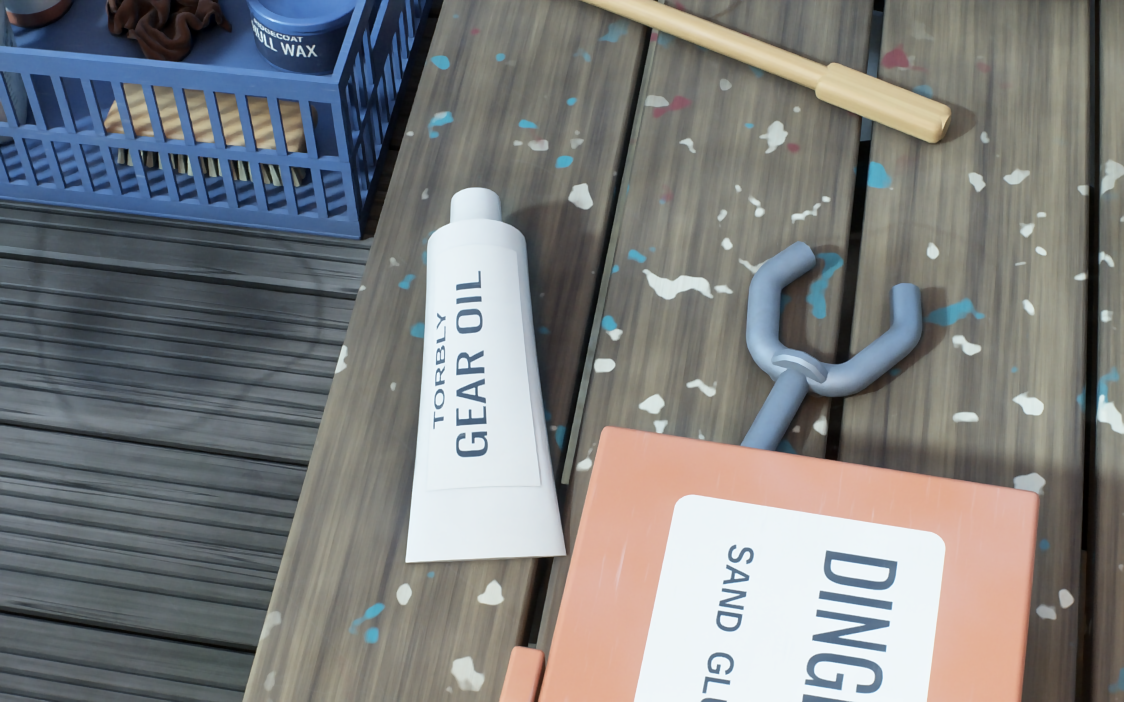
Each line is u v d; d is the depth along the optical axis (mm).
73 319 1497
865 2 938
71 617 1354
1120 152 882
